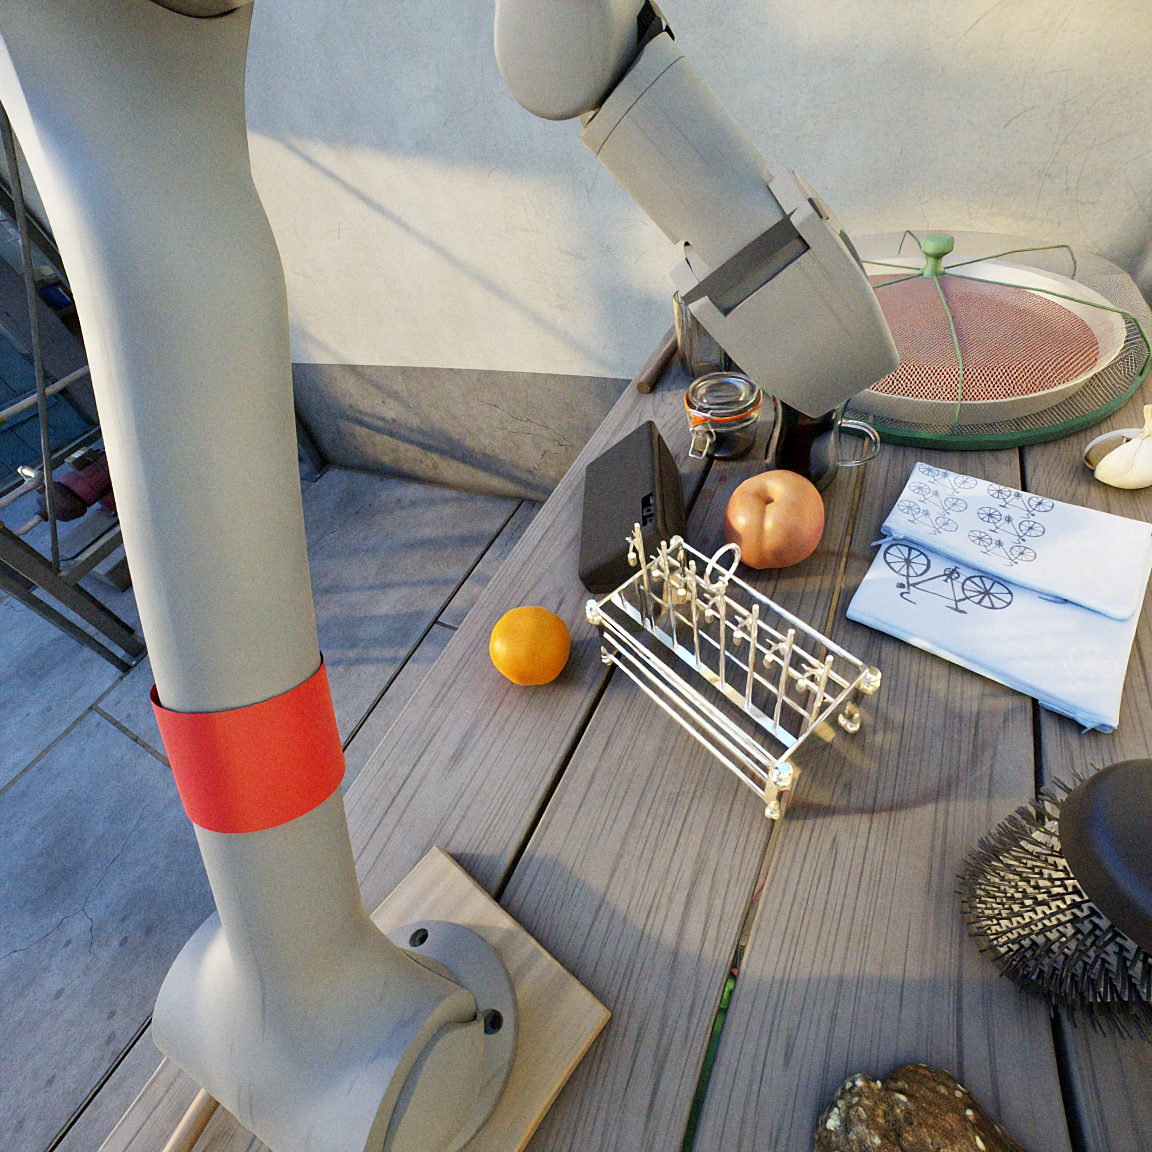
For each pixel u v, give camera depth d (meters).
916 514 0.449
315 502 2.000
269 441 0.130
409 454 1.872
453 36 0.892
